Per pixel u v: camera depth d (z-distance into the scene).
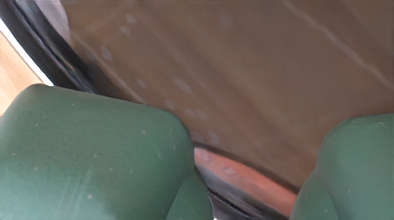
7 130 0.084
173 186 0.085
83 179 0.081
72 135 0.083
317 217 0.086
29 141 0.083
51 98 0.086
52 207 0.080
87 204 0.080
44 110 0.085
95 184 0.080
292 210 0.091
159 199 0.083
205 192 0.089
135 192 0.081
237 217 0.170
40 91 0.088
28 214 0.081
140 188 0.082
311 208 0.087
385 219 0.080
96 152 0.082
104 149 0.082
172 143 0.086
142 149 0.083
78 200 0.080
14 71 0.197
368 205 0.081
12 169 0.082
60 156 0.082
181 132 0.087
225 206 0.172
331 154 0.086
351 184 0.083
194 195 0.088
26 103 0.087
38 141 0.083
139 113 0.085
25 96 0.088
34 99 0.087
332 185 0.085
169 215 0.085
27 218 0.081
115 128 0.084
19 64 0.194
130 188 0.081
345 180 0.084
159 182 0.083
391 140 0.083
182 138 0.087
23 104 0.087
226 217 0.170
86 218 0.080
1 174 0.081
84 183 0.080
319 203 0.087
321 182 0.088
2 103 0.210
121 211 0.080
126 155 0.082
